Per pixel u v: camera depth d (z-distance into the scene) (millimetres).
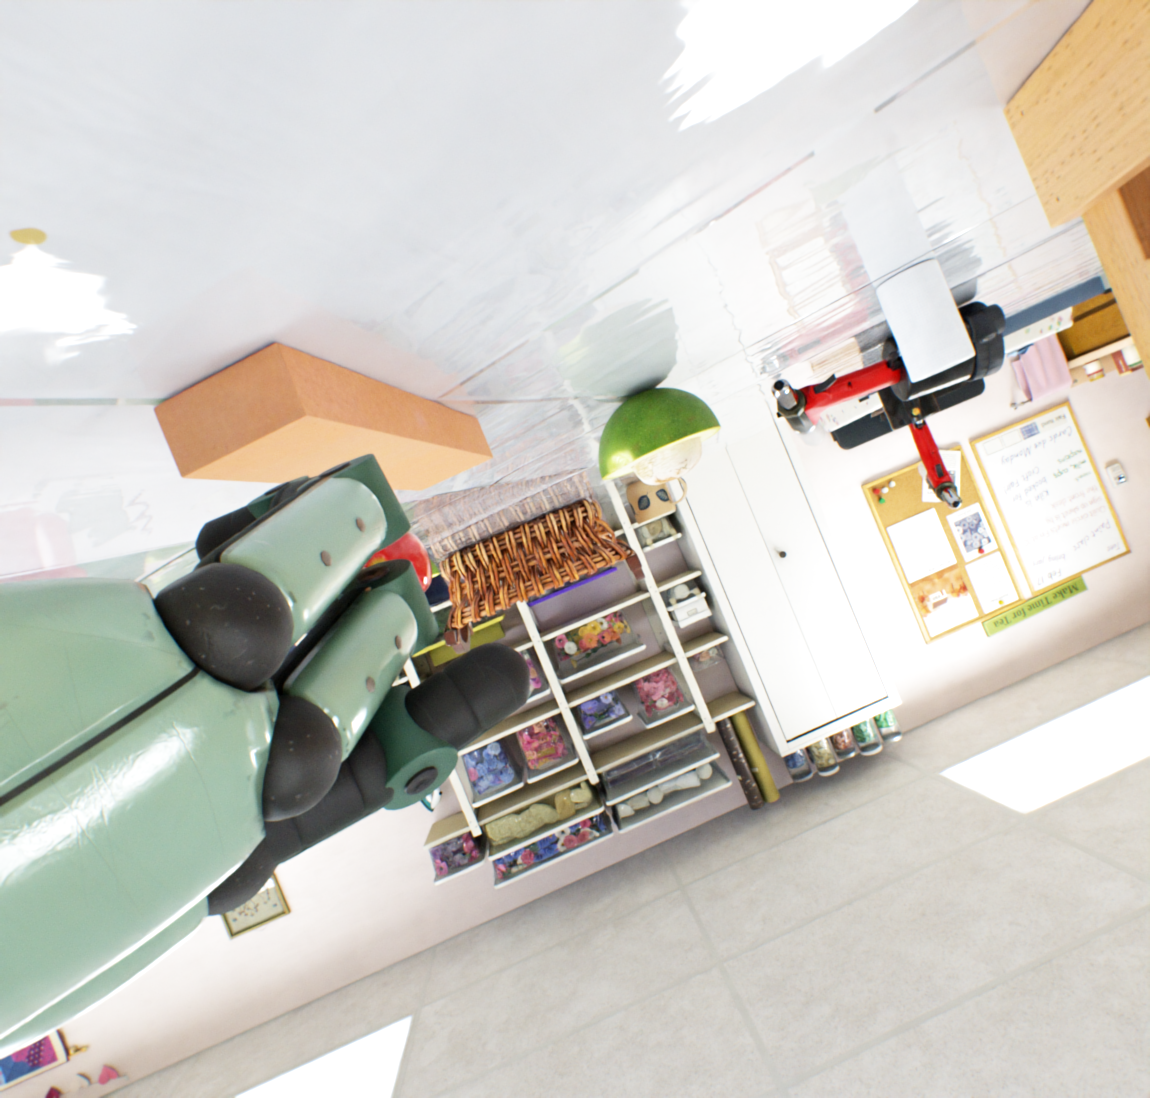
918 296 507
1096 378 3676
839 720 3332
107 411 228
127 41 111
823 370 909
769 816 3395
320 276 201
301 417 227
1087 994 1769
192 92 125
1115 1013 1689
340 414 250
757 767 3364
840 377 847
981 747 3214
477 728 115
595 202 225
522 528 1309
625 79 171
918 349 515
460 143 169
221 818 73
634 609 3621
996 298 910
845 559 3708
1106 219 272
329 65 131
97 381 207
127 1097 3256
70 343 184
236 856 77
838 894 2579
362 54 132
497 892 3529
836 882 2656
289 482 133
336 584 93
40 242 145
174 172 141
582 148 192
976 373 820
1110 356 3824
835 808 3211
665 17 156
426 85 146
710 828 3526
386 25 128
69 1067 3362
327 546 93
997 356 803
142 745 67
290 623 81
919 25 201
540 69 155
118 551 386
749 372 681
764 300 434
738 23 168
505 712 117
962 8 201
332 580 92
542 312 300
